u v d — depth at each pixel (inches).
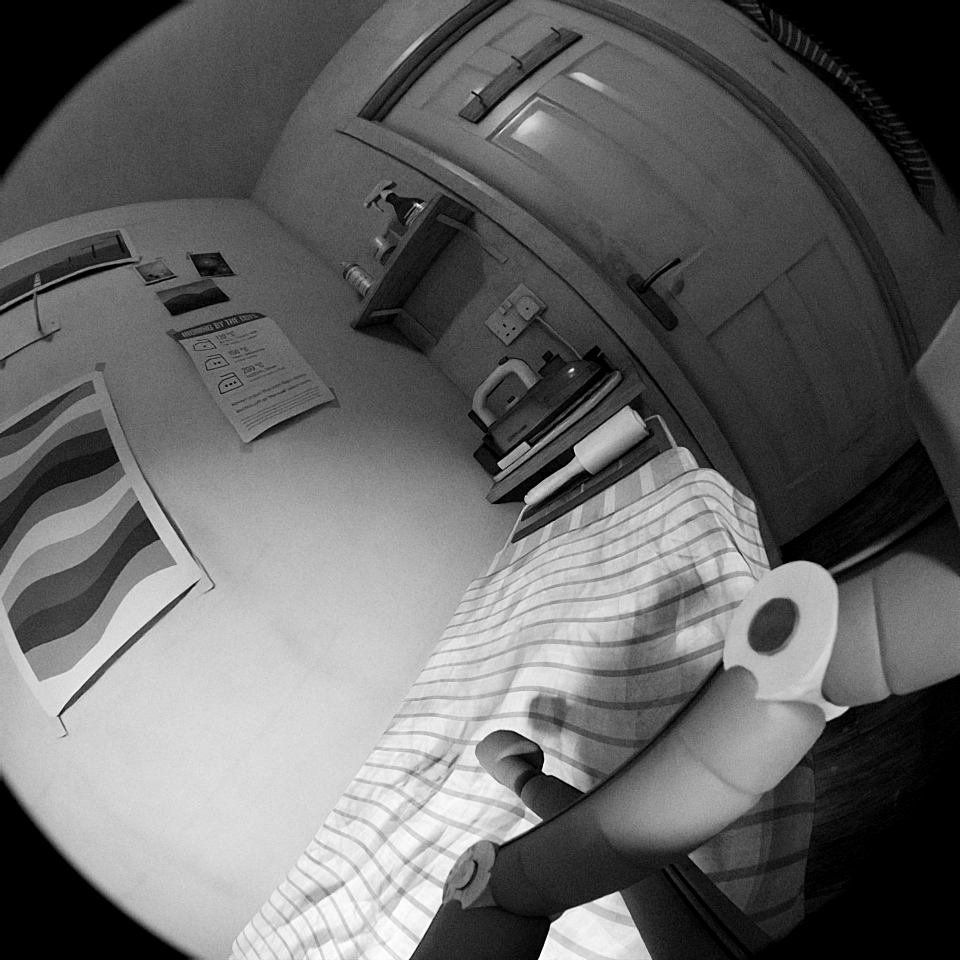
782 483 26.78
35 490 5.01
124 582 7.78
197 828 3.68
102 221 9.79
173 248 16.68
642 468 12.97
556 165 21.02
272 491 15.61
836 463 21.95
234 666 9.81
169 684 7.26
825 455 22.76
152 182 13.32
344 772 9.76
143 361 12.32
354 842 5.03
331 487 18.34
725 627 4.63
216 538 12.24
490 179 23.88
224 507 13.25
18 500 3.94
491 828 4.11
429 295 30.25
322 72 15.02
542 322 26.96
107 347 10.32
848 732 7.34
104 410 9.38
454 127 20.97
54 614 4.20
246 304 20.51
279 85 13.57
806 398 21.63
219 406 15.27
